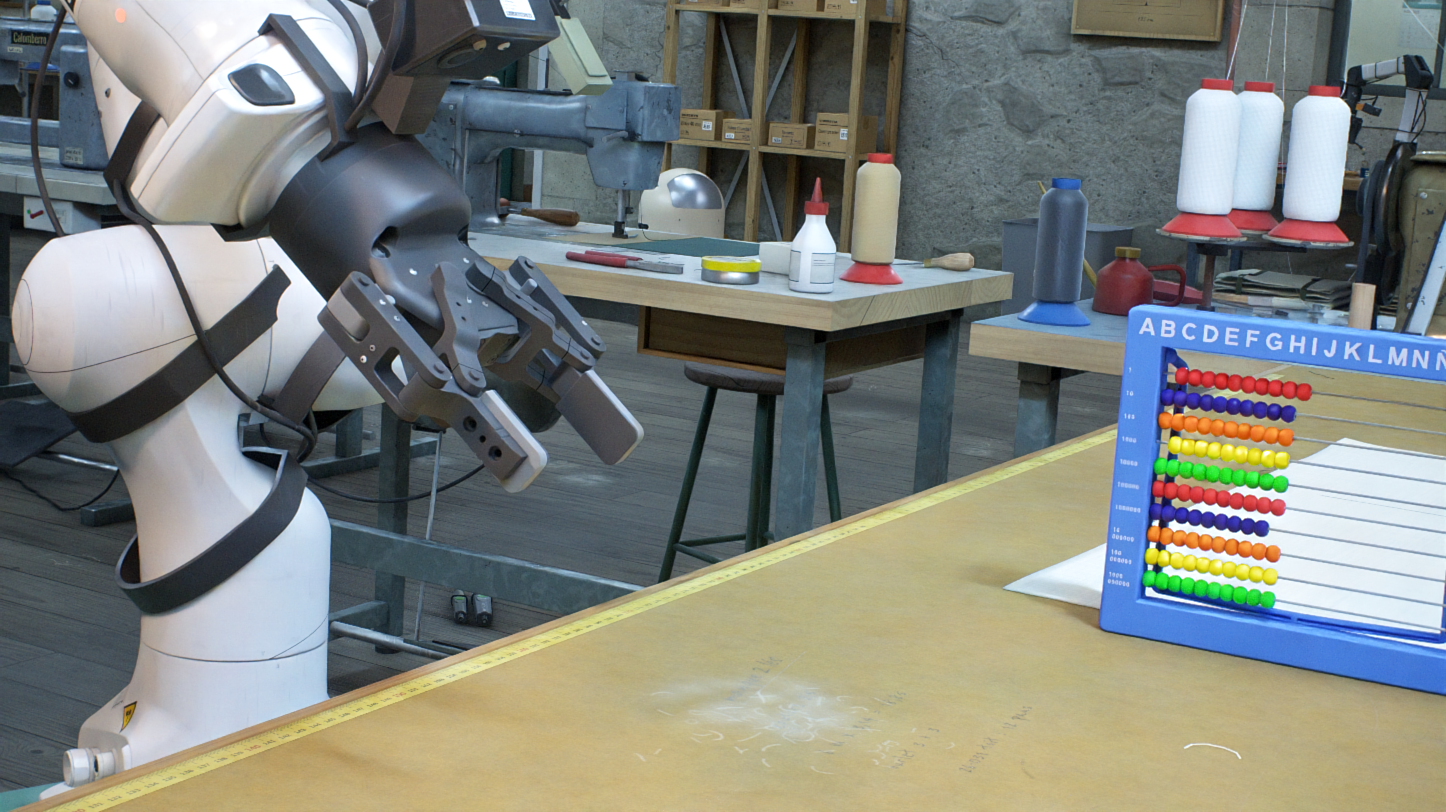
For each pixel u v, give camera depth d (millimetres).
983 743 982
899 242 9327
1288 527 1497
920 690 1058
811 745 964
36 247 9753
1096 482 1621
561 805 869
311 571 1226
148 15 876
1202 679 1110
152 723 1219
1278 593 1302
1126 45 8688
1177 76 8592
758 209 9239
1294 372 2305
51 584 4122
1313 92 2445
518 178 14161
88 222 4540
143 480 1187
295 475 1229
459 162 3352
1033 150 8952
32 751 3198
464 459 5571
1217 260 8595
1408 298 2528
